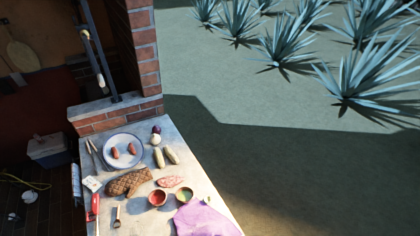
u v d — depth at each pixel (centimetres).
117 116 120.6
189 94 316.8
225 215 81.9
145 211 86.1
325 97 281.9
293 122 252.9
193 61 395.9
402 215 165.9
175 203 87.5
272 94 297.6
